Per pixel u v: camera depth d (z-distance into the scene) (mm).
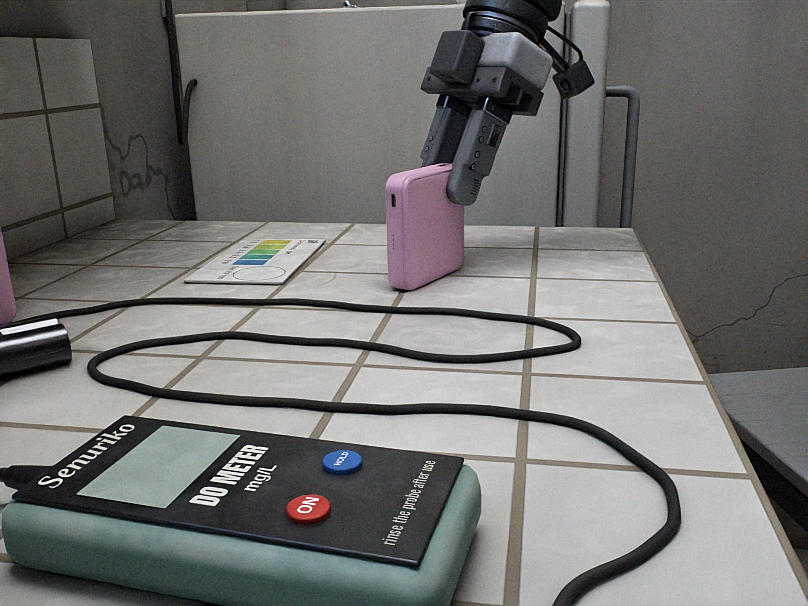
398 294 591
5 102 707
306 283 625
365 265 675
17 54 721
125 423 321
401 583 229
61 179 793
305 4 1470
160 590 256
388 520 250
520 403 403
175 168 1058
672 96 1405
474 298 577
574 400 405
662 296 572
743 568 271
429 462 285
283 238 783
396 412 392
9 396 425
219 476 279
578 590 256
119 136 916
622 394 411
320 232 807
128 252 740
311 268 670
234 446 300
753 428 775
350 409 395
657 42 1381
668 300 563
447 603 237
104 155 869
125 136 929
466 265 668
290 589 238
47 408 409
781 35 1342
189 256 720
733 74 1375
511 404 402
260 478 277
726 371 1548
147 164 983
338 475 278
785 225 1440
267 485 272
